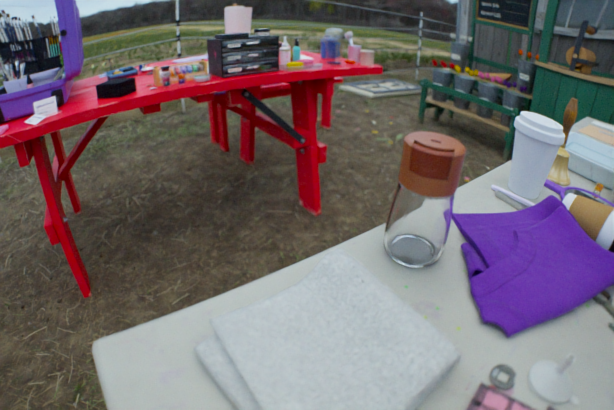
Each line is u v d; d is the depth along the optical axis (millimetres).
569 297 243
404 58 7447
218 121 2382
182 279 1310
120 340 232
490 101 2513
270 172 2156
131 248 1460
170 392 198
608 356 202
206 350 221
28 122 809
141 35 23770
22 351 876
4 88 1022
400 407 177
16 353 866
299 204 1828
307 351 217
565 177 489
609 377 187
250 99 1306
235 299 283
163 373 212
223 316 238
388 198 1896
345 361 209
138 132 2870
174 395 197
